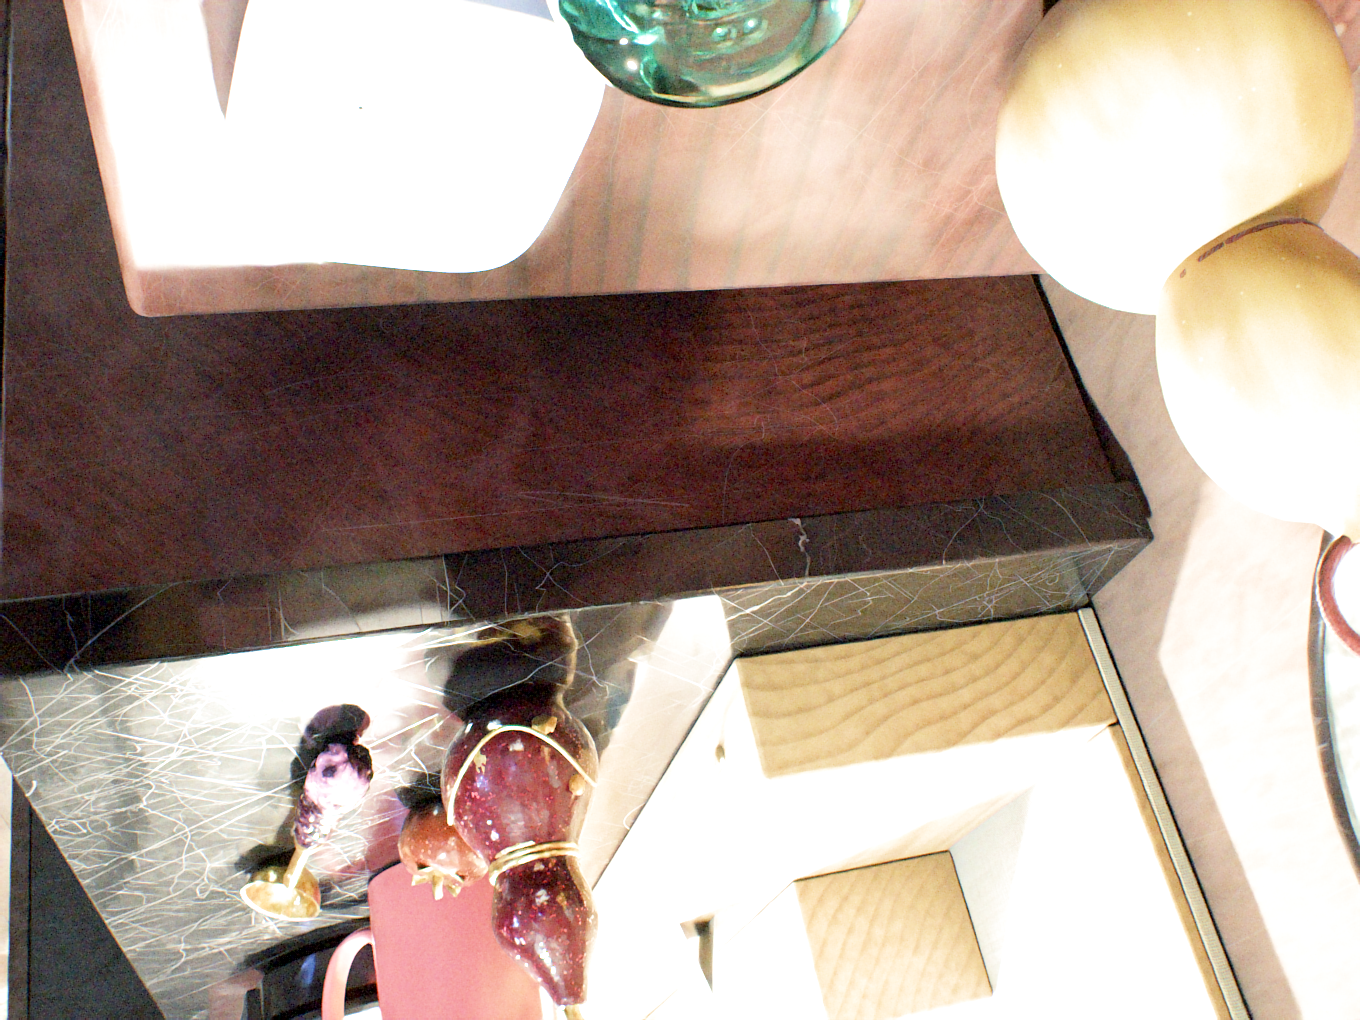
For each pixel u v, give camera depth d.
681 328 0.468
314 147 0.268
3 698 0.357
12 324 0.409
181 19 0.259
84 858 0.484
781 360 0.471
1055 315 0.516
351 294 0.341
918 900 0.600
